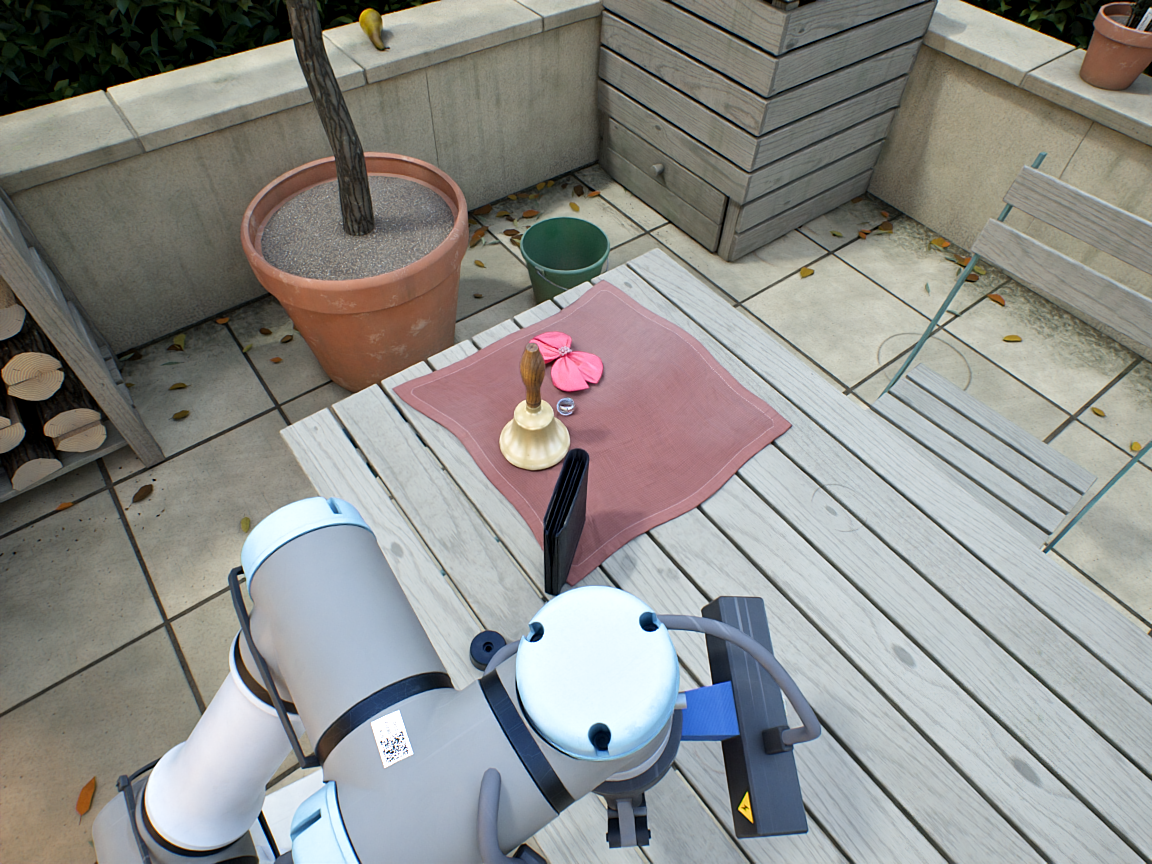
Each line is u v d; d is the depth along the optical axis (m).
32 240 1.546
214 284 1.943
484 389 0.900
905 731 0.655
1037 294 2.147
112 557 1.531
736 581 0.746
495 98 2.116
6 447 1.454
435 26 1.945
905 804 0.617
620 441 0.854
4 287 1.328
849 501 0.812
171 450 1.712
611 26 2.105
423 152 2.084
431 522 0.781
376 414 0.873
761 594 0.738
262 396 1.825
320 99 1.375
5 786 1.248
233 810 0.378
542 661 0.270
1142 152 1.774
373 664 0.295
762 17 1.676
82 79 1.846
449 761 0.269
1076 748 0.649
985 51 1.939
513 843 0.274
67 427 1.513
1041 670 0.694
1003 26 2.045
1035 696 0.678
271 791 1.256
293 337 1.957
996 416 1.235
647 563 0.757
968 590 0.746
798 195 2.176
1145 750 0.649
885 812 0.613
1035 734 0.656
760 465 0.840
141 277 1.807
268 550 0.329
